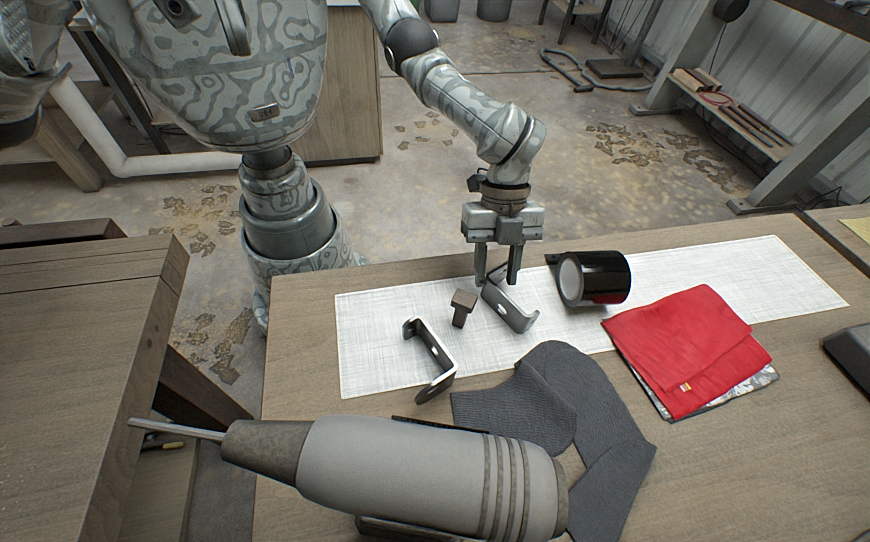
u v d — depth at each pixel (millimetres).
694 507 423
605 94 3004
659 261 659
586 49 3579
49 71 342
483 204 498
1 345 512
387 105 2682
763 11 2359
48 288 574
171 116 693
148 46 580
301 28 687
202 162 1954
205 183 2034
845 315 610
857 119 1710
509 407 478
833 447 475
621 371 523
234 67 649
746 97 2523
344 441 224
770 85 2372
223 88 663
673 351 534
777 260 679
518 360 520
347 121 1974
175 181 2030
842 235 736
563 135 2573
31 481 416
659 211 2122
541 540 211
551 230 1969
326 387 483
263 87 694
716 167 2440
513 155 446
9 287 569
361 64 1760
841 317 607
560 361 518
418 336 536
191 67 624
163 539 921
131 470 479
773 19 2310
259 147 776
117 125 2324
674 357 528
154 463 1022
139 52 588
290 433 234
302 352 511
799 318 601
